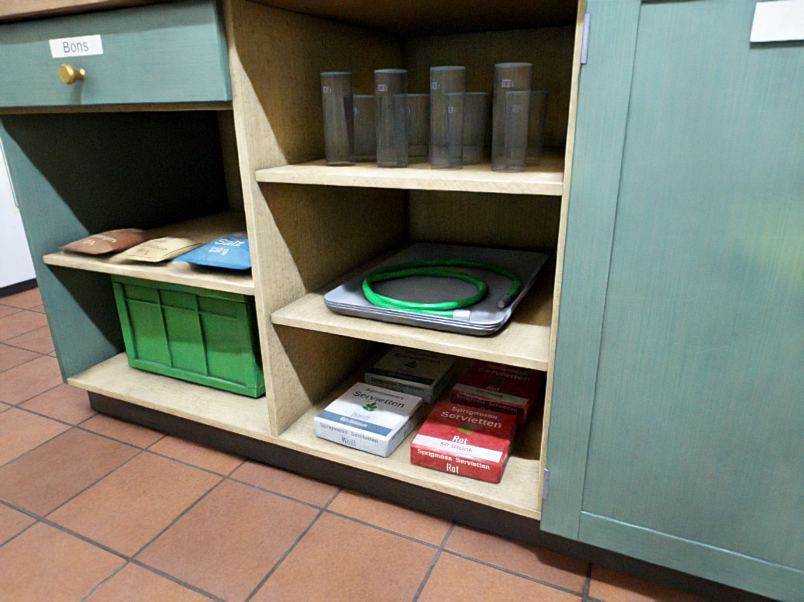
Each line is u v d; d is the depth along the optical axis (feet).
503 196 4.452
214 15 2.623
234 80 2.771
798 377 2.046
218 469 3.810
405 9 3.108
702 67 1.870
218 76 2.723
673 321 2.172
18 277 7.530
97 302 4.486
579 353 2.370
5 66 3.367
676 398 2.264
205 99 2.802
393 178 2.622
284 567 2.986
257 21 2.832
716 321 2.105
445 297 3.329
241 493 3.567
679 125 1.952
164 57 2.828
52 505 3.492
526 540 3.109
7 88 3.423
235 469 3.806
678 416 2.284
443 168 2.892
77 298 4.322
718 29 1.818
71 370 4.354
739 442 2.212
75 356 4.370
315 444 3.410
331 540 3.166
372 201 4.248
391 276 3.661
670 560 2.498
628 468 2.453
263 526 3.282
